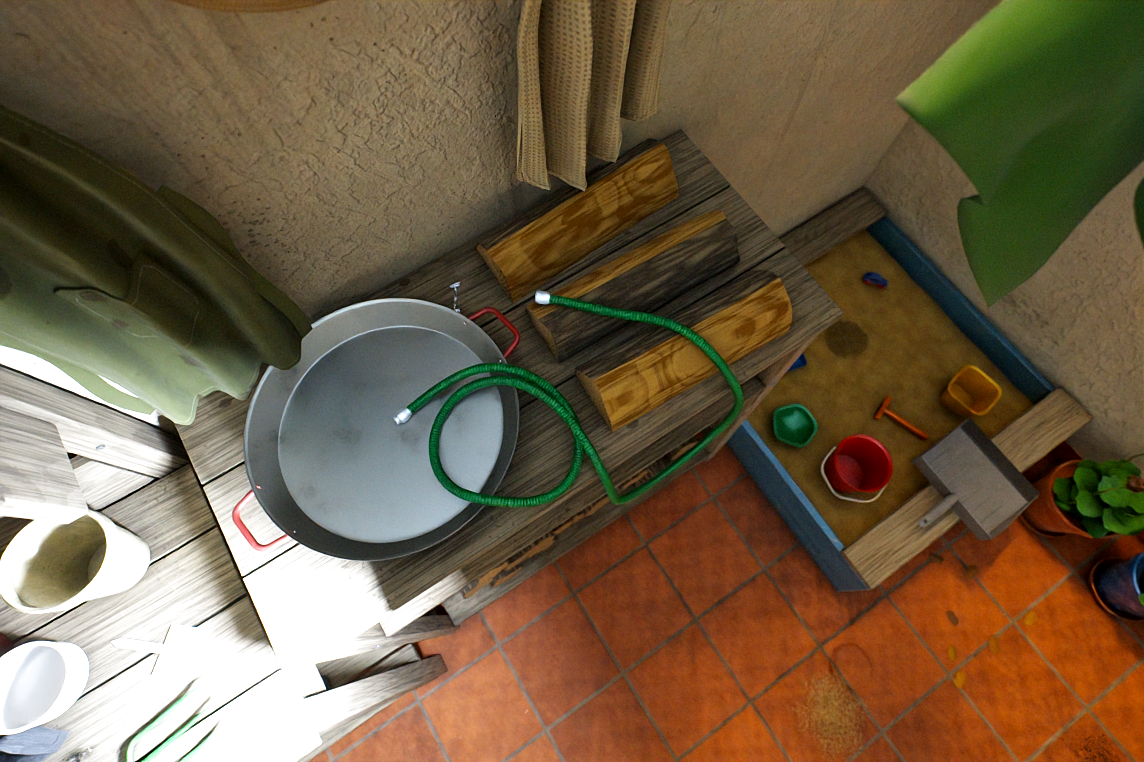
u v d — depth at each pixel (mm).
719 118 1086
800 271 933
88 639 823
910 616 1654
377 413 840
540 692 1576
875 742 1548
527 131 694
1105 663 1623
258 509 797
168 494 891
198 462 817
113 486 855
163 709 795
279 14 532
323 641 742
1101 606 1668
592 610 1648
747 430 1624
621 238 949
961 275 1763
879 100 1430
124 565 797
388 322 881
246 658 817
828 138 1440
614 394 801
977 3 1312
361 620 751
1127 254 1360
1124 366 1499
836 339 1798
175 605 838
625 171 908
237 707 796
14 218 467
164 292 616
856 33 1119
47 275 546
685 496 1760
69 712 794
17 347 585
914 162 1698
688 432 1142
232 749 780
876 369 1781
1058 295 1543
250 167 634
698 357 833
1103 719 1578
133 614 834
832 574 1634
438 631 1387
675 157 1006
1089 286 1466
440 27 628
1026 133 393
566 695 1575
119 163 558
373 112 665
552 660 1603
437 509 796
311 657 736
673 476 1689
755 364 878
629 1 618
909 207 1795
